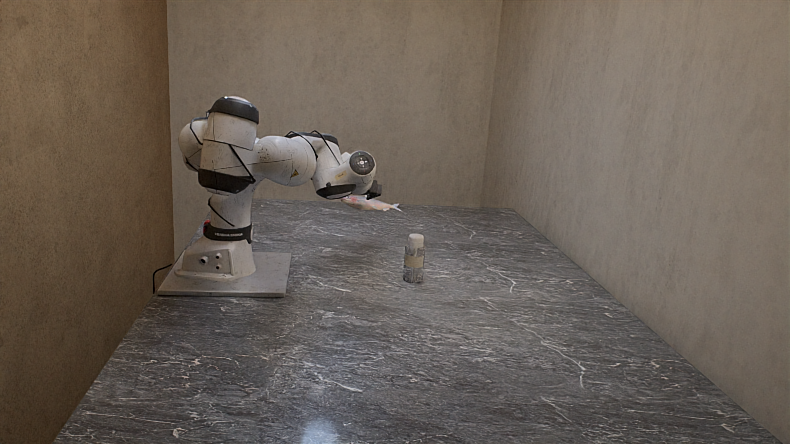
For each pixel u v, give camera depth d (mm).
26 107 1585
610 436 1128
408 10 3119
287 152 1361
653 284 1674
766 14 1283
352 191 1694
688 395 1289
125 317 2491
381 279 1814
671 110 1617
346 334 1453
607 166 1961
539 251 2184
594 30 2088
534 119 2637
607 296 1806
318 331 1458
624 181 1850
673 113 1607
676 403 1255
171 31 3017
